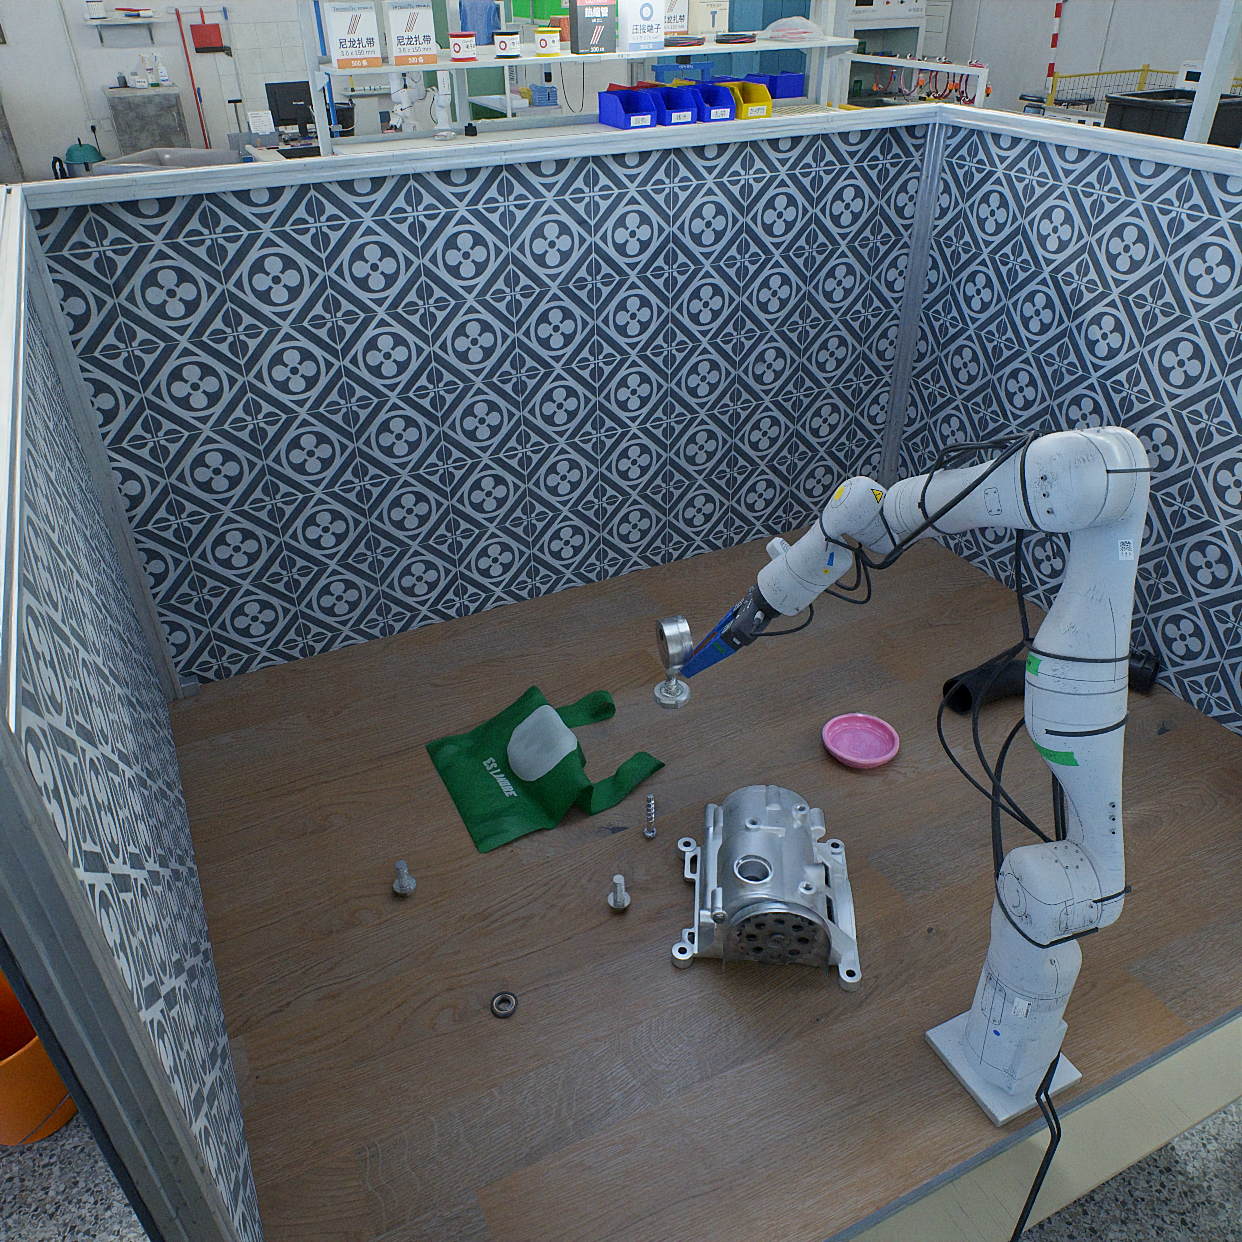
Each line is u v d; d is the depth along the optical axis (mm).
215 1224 602
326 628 1918
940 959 1336
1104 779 977
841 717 1711
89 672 941
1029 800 1581
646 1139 1139
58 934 453
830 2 4552
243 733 1744
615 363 1907
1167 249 1597
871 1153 1123
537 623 2016
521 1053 1230
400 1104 1178
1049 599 2009
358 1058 1228
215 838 1537
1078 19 8969
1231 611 1656
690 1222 1065
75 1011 483
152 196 1421
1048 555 1982
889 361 2199
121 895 774
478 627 2007
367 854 1506
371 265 1625
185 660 1824
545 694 1823
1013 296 1898
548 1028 1258
